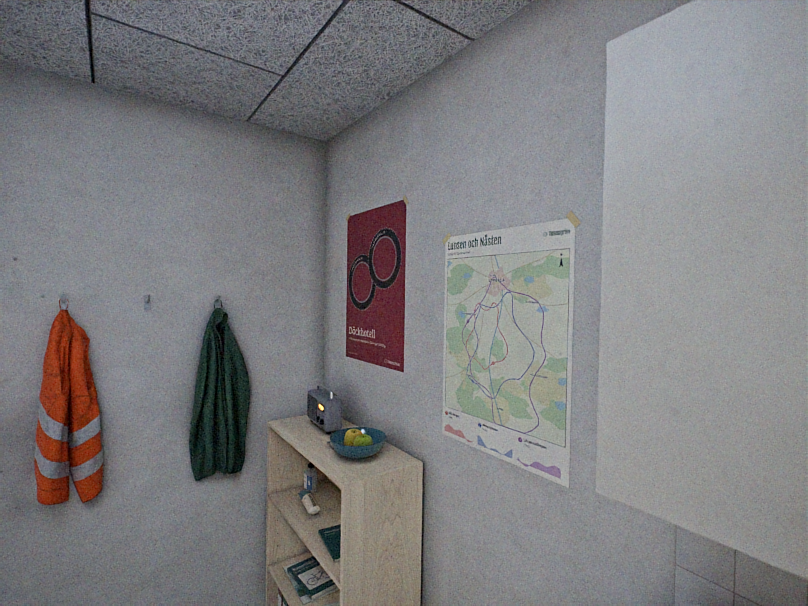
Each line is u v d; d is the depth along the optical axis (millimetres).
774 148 485
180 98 1781
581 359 1038
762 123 494
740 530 511
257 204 2052
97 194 1678
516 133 1204
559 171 1089
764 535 492
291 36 1338
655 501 590
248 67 1527
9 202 1526
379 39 1346
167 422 1845
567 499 1069
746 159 506
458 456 1402
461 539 1389
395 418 1709
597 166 1005
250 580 2078
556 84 1097
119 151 1717
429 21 1254
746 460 506
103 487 1714
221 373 1922
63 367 1587
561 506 1083
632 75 617
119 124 1715
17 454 1556
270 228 2093
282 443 2021
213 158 1929
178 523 1881
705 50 541
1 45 1413
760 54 496
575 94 1052
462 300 1385
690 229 555
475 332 1336
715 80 532
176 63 1507
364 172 1919
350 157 2030
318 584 1837
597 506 1003
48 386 1534
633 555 935
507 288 1229
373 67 1513
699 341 546
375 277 1836
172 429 1857
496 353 1264
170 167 1827
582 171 1036
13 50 1441
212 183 1929
